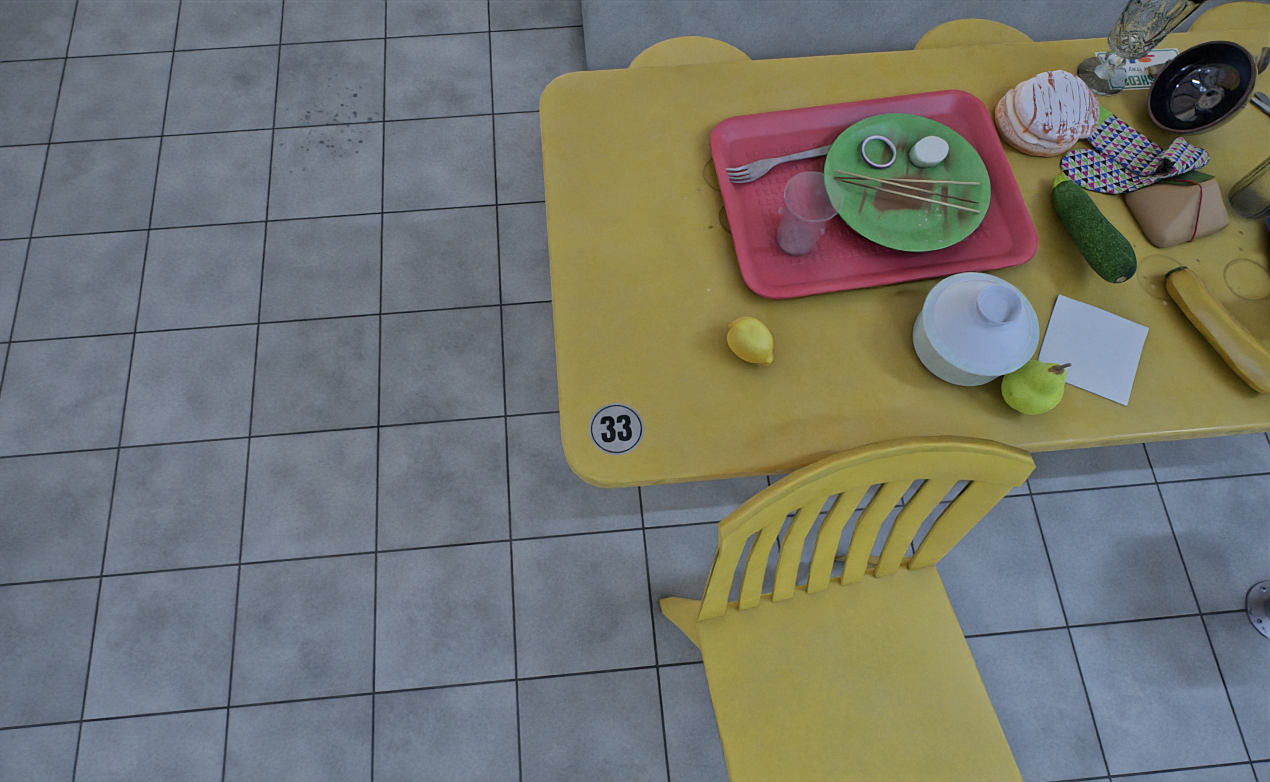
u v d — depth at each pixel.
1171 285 0.945
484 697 1.494
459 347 1.748
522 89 2.000
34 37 2.043
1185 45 1.099
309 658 1.516
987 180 0.981
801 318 0.945
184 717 1.477
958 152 1.003
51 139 1.932
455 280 1.806
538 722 1.480
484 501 1.626
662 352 0.928
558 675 1.509
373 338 1.753
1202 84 1.028
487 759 1.457
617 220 0.991
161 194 1.880
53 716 1.475
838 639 1.114
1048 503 1.637
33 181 1.889
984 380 0.892
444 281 1.805
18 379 1.711
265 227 1.851
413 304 1.784
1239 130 1.049
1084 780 1.454
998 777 1.054
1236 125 1.052
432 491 1.633
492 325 1.767
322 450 1.661
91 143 1.929
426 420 1.687
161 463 1.648
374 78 2.008
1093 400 0.912
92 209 1.863
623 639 1.533
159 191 1.883
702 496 1.635
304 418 1.686
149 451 1.657
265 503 1.620
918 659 1.106
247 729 1.470
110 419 1.681
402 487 1.635
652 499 1.631
